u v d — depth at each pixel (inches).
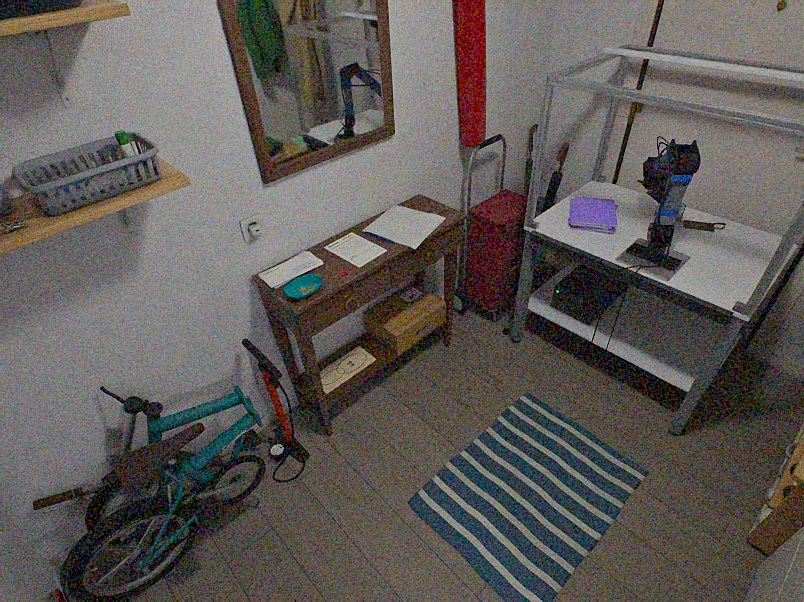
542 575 63.83
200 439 75.82
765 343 88.56
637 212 82.68
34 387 54.09
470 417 84.68
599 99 90.75
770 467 74.20
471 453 78.84
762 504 69.74
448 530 69.18
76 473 62.93
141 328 60.11
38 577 59.62
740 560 63.97
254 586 64.69
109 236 52.44
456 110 82.47
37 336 51.87
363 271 67.33
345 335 89.49
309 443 82.13
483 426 83.07
